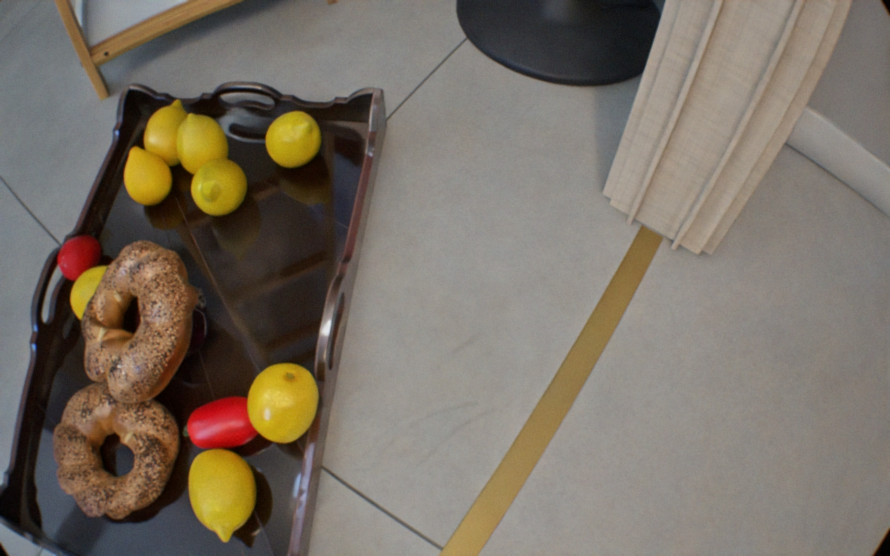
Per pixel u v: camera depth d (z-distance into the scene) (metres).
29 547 0.497
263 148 0.732
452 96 0.793
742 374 0.613
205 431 0.527
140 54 0.849
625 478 0.564
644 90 0.560
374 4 0.888
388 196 0.716
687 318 0.645
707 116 0.526
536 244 0.687
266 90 0.714
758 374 0.613
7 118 0.802
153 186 0.655
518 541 0.537
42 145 0.766
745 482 0.556
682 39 0.478
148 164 0.650
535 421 0.591
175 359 0.509
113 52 0.747
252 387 0.516
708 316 0.646
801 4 0.363
